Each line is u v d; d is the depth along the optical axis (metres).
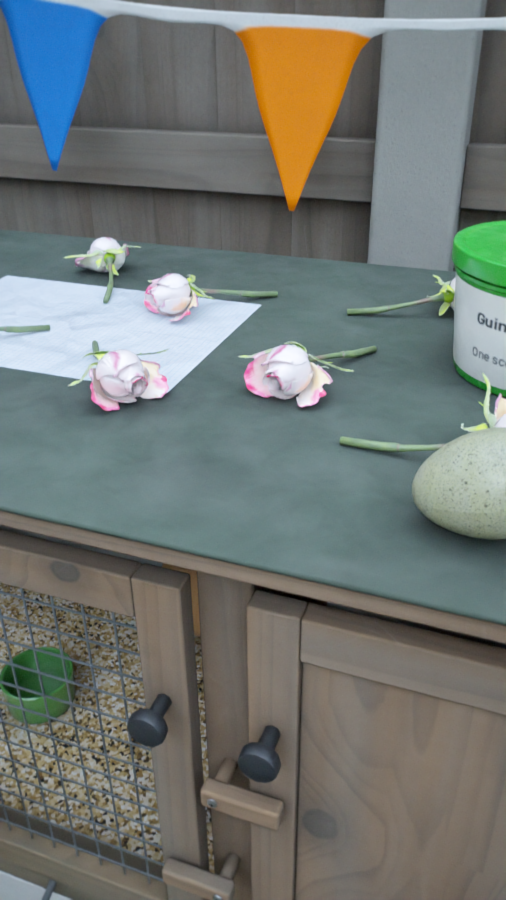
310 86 0.799
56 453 0.492
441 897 0.534
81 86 0.886
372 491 0.450
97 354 0.562
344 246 0.976
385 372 0.599
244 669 0.515
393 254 0.908
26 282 0.809
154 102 0.972
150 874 0.674
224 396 0.564
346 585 0.378
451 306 0.709
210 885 0.601
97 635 1.073
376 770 0.495
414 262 0.903
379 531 0.415
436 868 0.521
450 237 0.877
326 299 0.753
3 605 1.129
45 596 1.146
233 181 0.962
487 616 0.357
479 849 0.496
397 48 0.803
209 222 1.025
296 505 0.438
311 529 0.418
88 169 1.025
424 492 0.397
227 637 0.506
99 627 1.087
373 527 0.419
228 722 0.548
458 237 0.569
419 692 0.442
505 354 0.538
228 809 0.537
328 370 0.603
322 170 0.917
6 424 0.528
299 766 0.521
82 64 0.873
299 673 0.472
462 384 0.579
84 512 0.434
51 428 0.522
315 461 0.481
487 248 0.545
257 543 0.407
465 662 0.419
